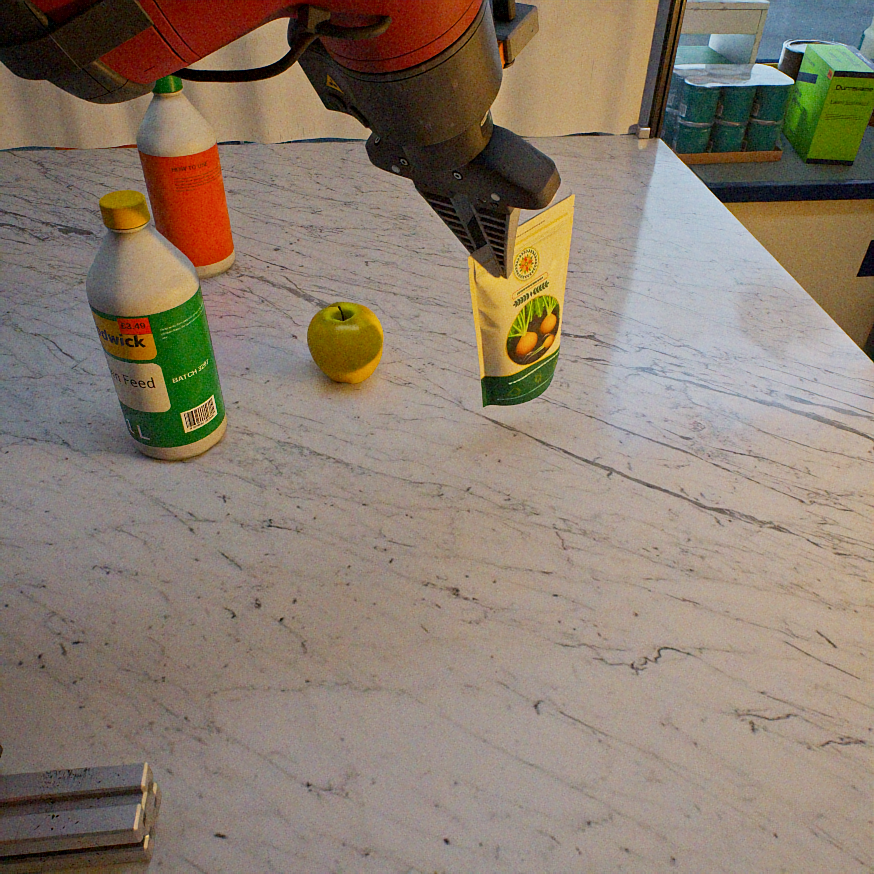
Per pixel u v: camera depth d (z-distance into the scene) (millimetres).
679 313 917
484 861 447
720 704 526
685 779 486
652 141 1362
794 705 526
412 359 835
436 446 726
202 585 597
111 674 536
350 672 541
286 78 1273
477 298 584
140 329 610
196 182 885
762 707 525
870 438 745
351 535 639
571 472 702
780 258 1701
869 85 1556
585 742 504
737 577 611
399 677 538
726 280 980
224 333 868
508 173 439
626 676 542
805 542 641
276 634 564
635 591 599
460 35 356
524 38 450
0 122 1264
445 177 464
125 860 440
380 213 1116
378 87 372
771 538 643
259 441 728
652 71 1336
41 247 1021
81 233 1054
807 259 1710
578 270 994
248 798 472
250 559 618
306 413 761
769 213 1628
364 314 763
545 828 461
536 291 611
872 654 558
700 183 1220
